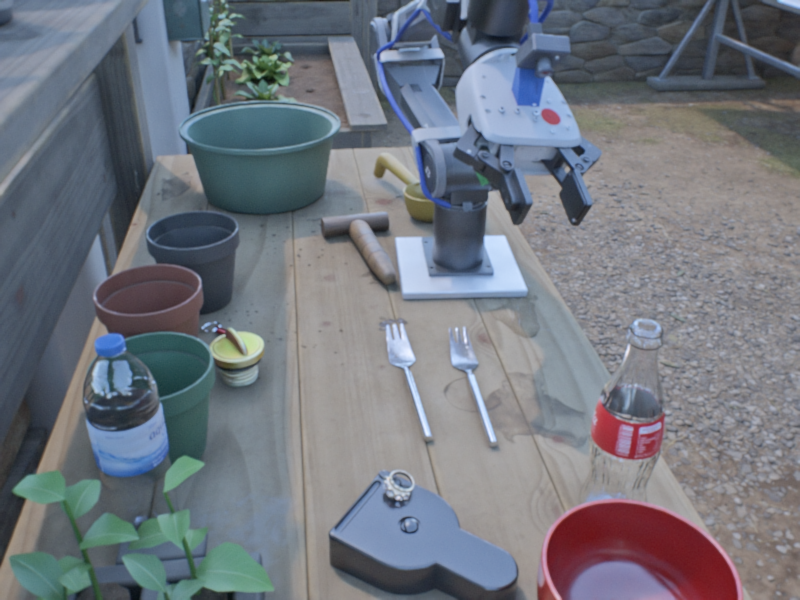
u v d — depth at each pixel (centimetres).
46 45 42.7
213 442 69.0
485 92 71.0
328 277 95.5
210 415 72.3
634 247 297.7
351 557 55.5
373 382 77.0
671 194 343.8
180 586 39.9
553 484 65.2
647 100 471.1
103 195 116.5
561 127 71.0
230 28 355.8
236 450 68.2
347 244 103.4
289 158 106.4
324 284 94.0
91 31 46.7
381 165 119.5
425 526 57.0
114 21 53.1
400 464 66.8
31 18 49.2
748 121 436.6
